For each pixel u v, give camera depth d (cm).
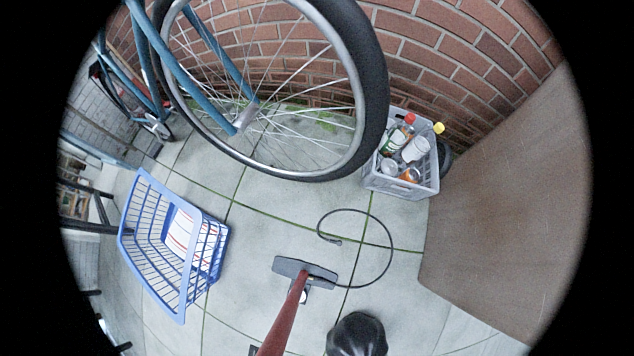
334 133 68.2
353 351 24.5
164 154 64.4
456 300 22.7
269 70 54.2
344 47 13.0
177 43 34.2
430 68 34.1
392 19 24.7
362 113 21.5
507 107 27.0
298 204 56.5
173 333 27.0
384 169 49.3
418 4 17.8
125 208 26.6
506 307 8.7
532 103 10.5
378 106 18.3
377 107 18.4
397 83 45.4
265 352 9.3
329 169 42.3
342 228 53.6
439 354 28.1
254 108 31.0
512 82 18.9
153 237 46.0
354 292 44.9
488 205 24.4
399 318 39.6
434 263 39.4
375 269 48.0
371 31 10.5
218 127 70.3
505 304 9.3
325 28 11.3
